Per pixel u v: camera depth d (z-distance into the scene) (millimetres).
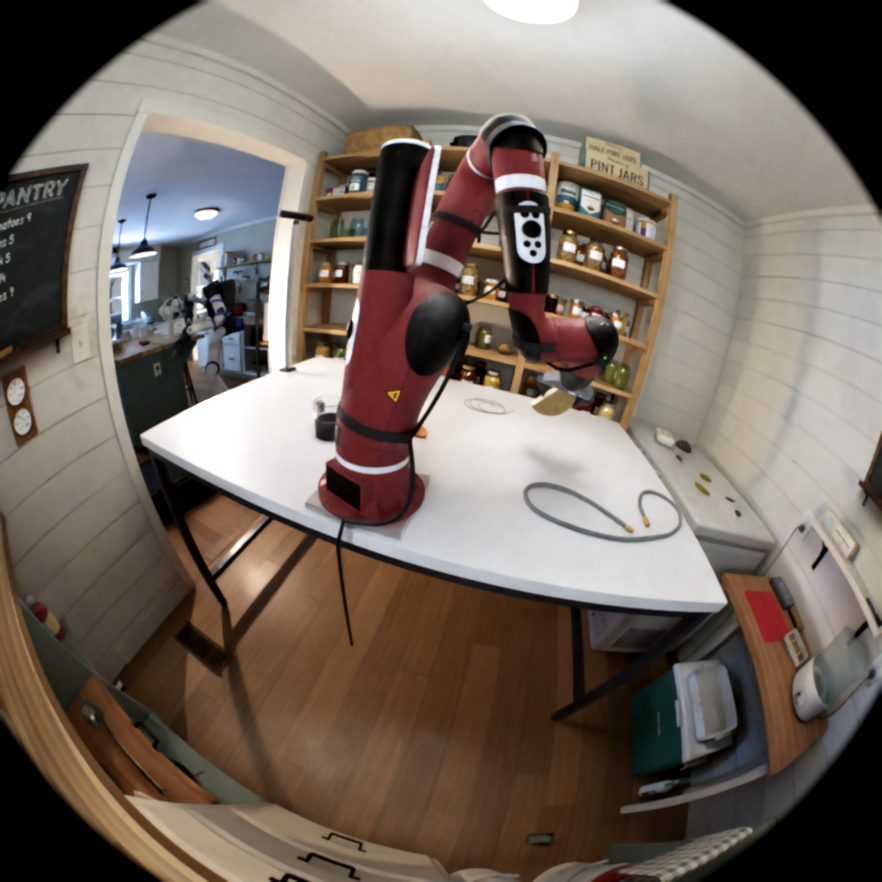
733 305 1031
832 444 379
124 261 2342
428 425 921
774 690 204
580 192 939
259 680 825
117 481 664
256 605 1128
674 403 1439
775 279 621
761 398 875
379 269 360
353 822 403
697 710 482
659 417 1507
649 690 776
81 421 480
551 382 672
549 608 1361
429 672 1022
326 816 402
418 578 1468
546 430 1033
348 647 1067
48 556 323
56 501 388
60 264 207
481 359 1674
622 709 818
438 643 1152
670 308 1215
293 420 830
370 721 796
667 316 1242
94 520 557
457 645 1152
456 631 1217
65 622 314
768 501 756
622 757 600
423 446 800
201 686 696
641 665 538
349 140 973
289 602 1195
